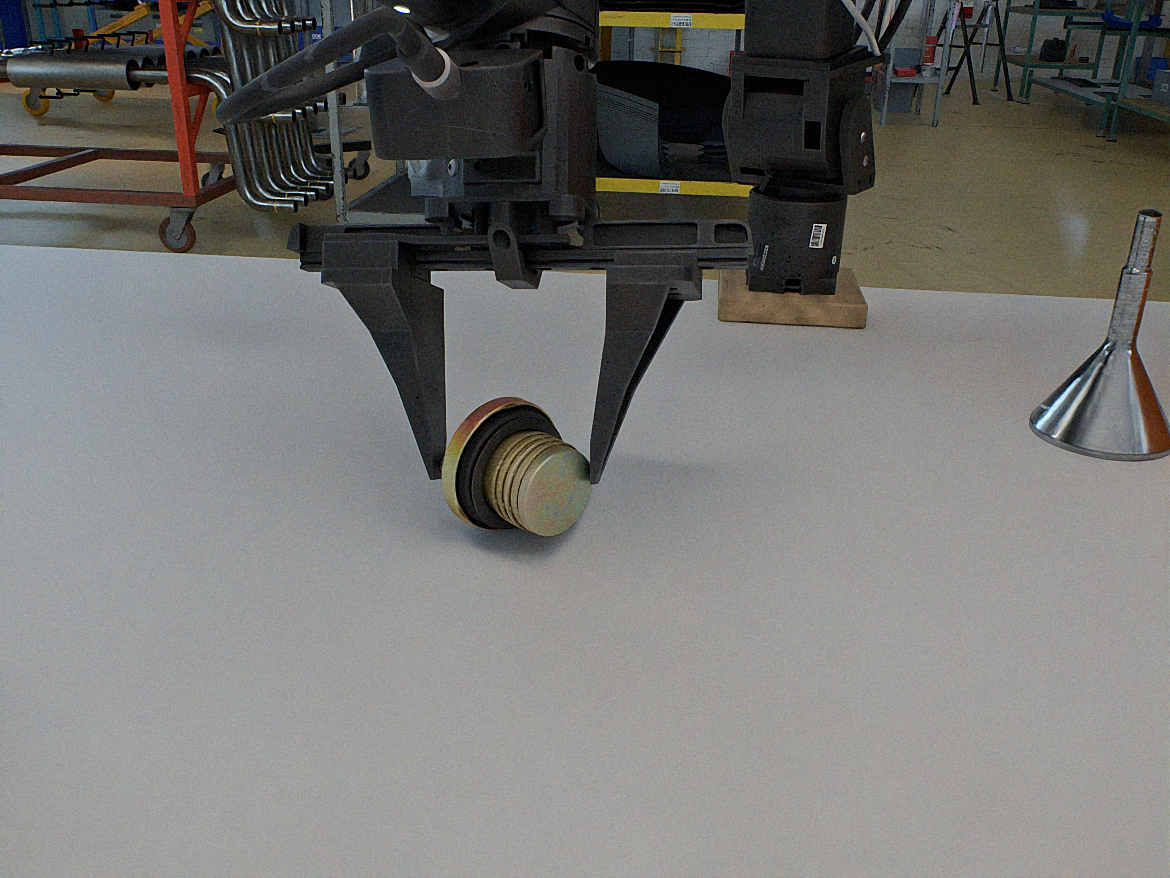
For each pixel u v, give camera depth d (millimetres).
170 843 267
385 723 311
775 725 313
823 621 364
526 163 373
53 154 4337
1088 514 439
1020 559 404
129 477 455
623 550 406
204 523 419
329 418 518
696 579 387
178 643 345
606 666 338
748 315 666
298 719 312
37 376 563
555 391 556
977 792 289
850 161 623
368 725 310
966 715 319
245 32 3324
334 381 564
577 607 369
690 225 389
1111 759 302
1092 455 491
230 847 266
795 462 481
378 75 302
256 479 456
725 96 4325
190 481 453
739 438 505
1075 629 362
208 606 365
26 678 327
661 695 325
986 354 623
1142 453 486
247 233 3919
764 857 266
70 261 778
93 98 7622
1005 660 345
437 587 379
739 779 292
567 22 378
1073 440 495
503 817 277
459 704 319
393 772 292
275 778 289
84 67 3401
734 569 394
